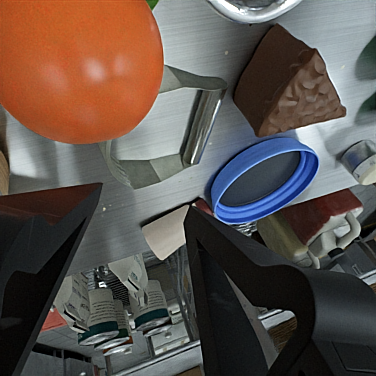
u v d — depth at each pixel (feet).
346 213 2.290
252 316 1.576
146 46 0.434
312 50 0.670
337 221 2.319
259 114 0.818
